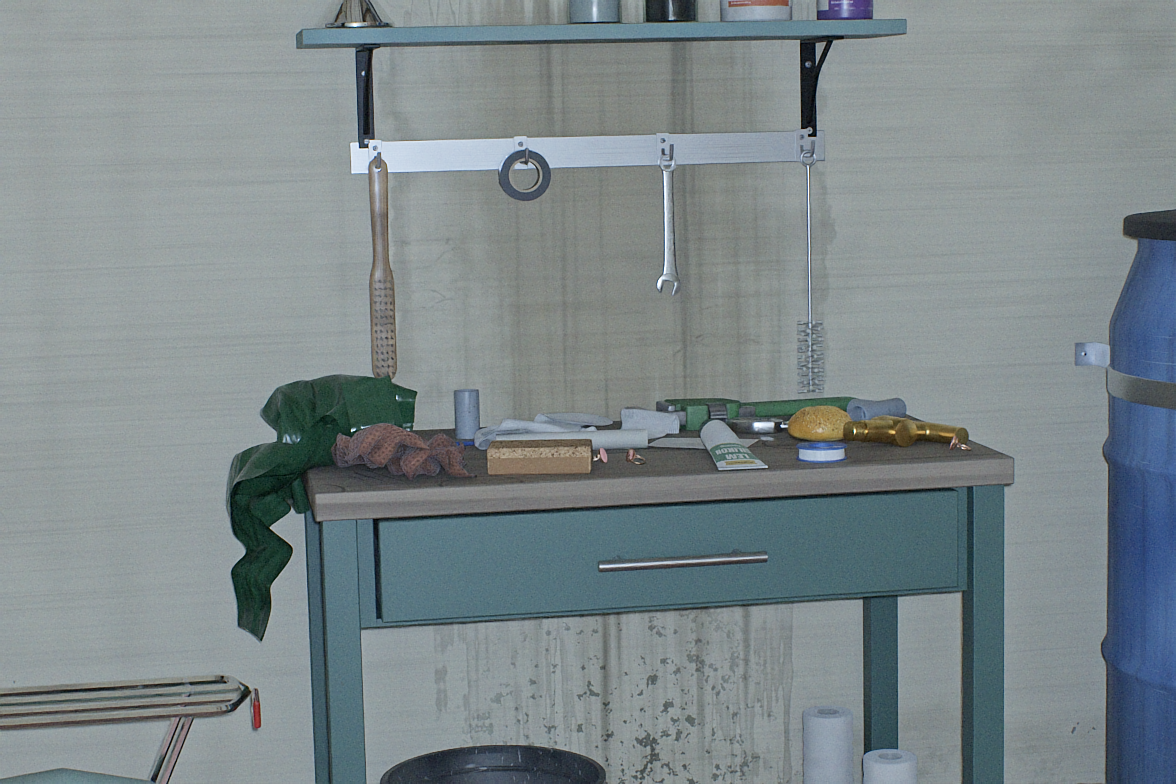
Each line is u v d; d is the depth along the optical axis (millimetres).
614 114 2720
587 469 2338
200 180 2643
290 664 2731
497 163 2698
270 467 2422
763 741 2849
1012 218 2823
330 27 2535
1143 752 2521
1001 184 2816
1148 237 2478
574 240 2730
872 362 2814
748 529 2341
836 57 2759
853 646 2854
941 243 2811
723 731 2838
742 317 2778
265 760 2740
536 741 2797
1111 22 2815
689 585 2337
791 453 2446
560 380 2747
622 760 2819
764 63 2744
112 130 2619
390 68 2666
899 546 2372
